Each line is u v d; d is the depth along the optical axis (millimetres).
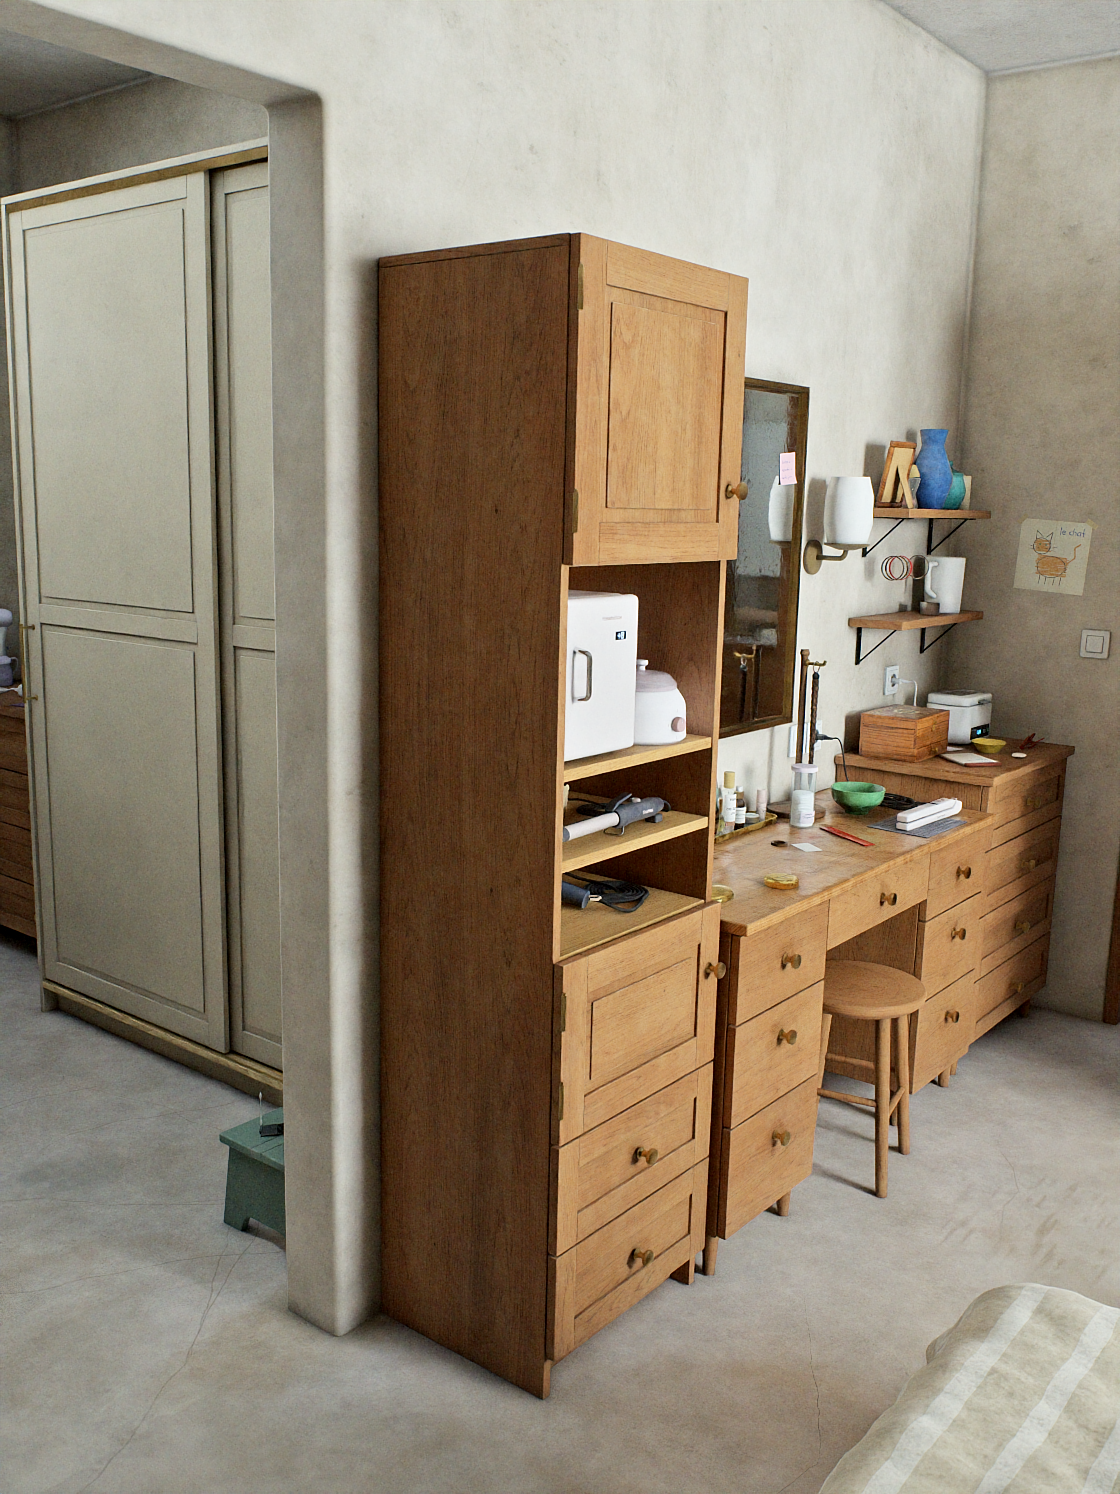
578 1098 2256
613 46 2623
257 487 3163
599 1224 2360
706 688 2479
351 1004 2408
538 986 2212
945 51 3748
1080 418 3929
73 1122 3323
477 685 2208
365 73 2151
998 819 3627
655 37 2722
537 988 2214
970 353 4104
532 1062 2243
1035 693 4119
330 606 2250
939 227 3866
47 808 3870
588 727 2193
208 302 3149
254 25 1975
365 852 2385
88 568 3588
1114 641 3954
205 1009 3529
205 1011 3530
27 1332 2485
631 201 2732
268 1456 2180
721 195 2981
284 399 2246
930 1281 2720
